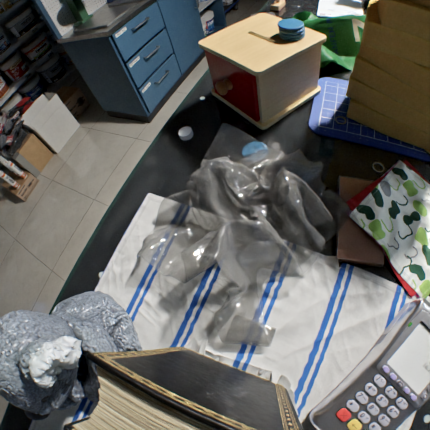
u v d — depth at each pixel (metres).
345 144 0.413
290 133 0.443
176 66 2.002
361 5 0.648
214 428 0.106
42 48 2.251
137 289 0.351
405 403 0.193
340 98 0.448
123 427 0.111
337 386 0.245
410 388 0.197
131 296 0.348
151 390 0.116
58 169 2.032
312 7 0.686
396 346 0.220
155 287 0.348
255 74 0.342
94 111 2.319
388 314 0.275
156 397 0.114
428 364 0.202
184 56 2.043
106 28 1.301
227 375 0.222
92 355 0.129
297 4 0.709
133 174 0.464
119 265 0.373
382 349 0.229
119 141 2.021
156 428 0.110
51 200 1.879
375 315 0.279
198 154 0.457
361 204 0.332
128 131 2.057
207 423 0.104
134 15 1.384
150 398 0.118
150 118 2.030
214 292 0.332
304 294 0.310
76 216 1.750
